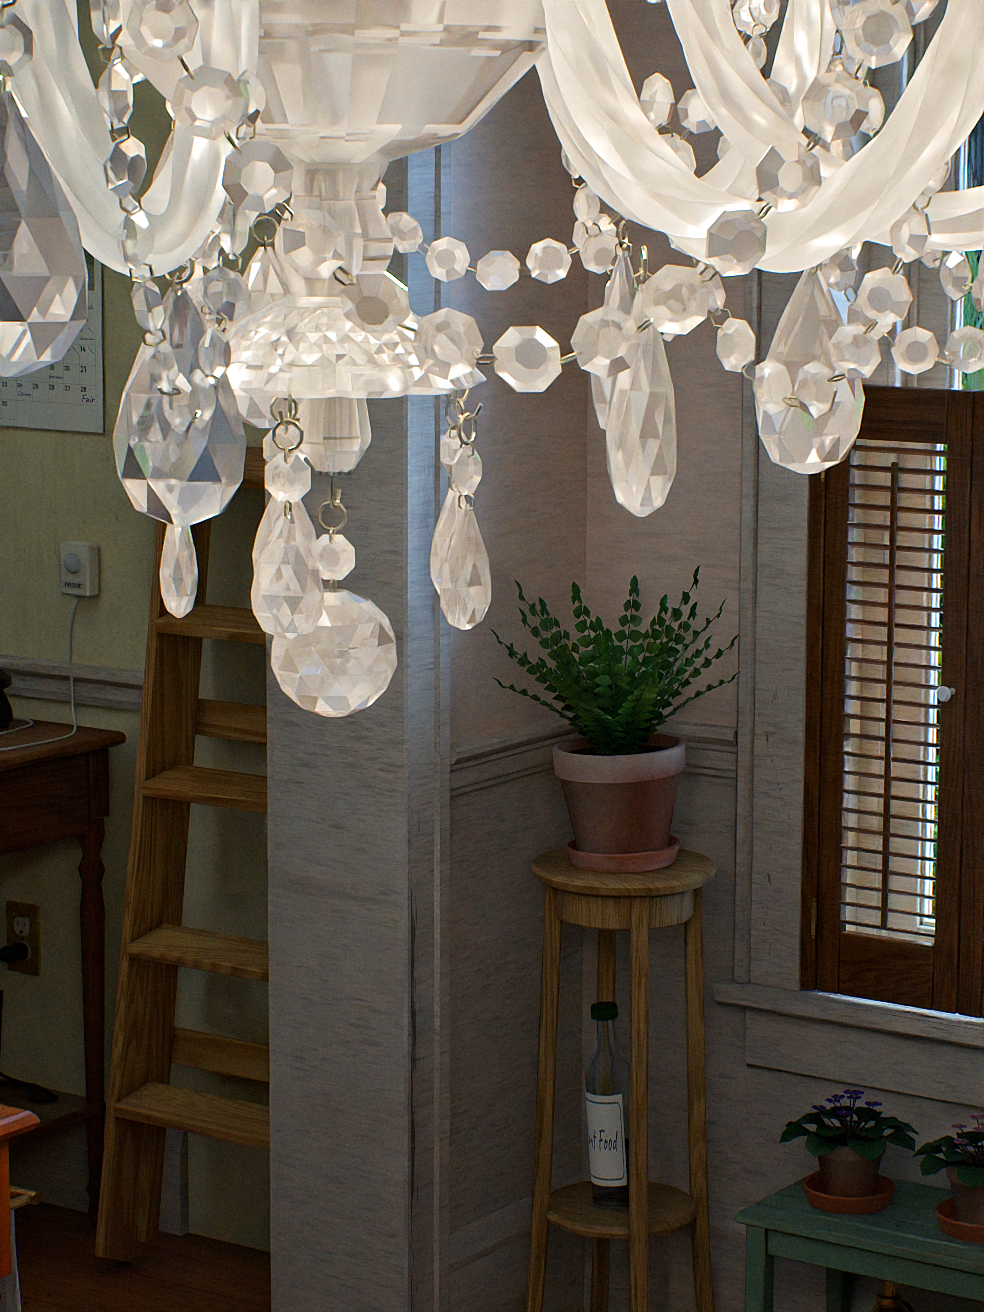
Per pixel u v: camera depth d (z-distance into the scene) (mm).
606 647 4224
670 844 4412
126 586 5090
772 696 4452
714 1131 4614
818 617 4389
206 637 4827
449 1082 4415
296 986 4430
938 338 4483
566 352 4523
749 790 4483
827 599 4378
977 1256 4120
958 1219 4208
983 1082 4349
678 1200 4477
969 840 4306
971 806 4298
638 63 4463
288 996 4440
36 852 5267
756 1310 4285
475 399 4356
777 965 4502
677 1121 4647
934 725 4312
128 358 5030
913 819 4348
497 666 4456
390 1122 4370
